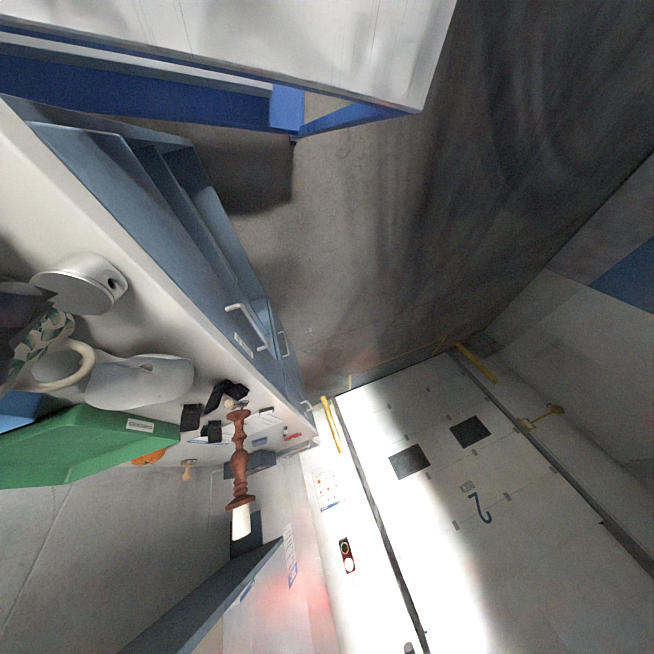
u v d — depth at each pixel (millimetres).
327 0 138
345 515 2468
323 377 2718
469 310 2707
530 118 976
